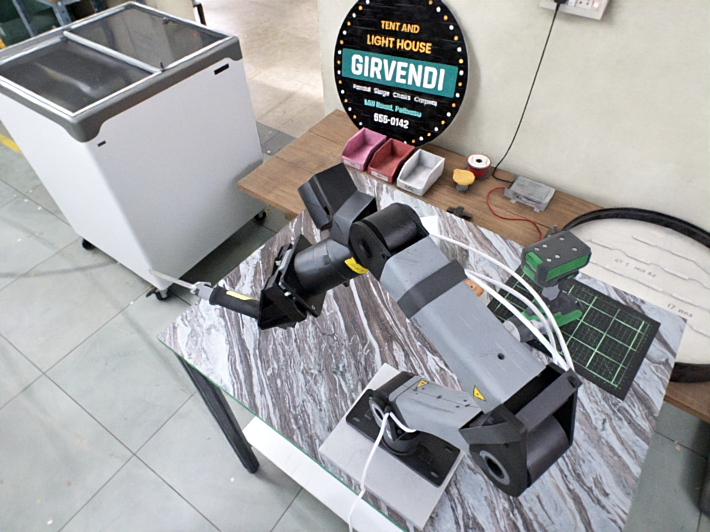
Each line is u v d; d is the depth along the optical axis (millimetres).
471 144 1905
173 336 935
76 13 2993
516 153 1812
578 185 1748
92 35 1741
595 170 1673
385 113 1899
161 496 1530
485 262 1062
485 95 1732
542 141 1718
